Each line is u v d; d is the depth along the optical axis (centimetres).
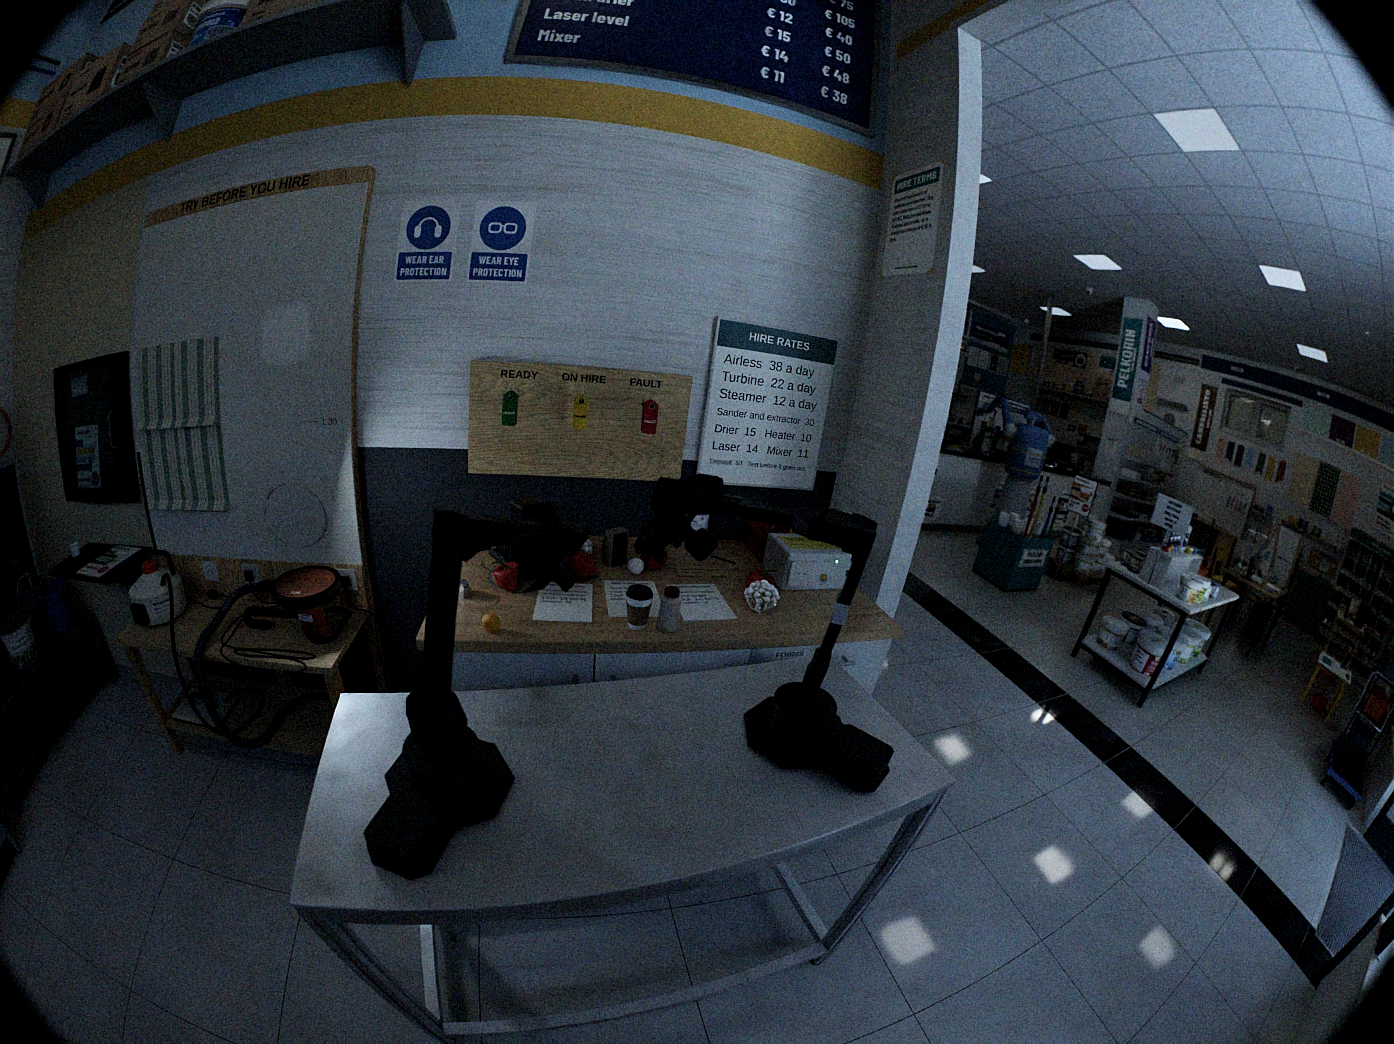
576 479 169.1
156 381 105.0
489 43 102.3
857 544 72.9
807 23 118.3
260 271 107.7
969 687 261.6
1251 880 89.4
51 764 67.8
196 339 106.7
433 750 63.8
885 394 164.2
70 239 62.3
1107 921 105.5
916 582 408.0
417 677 181.4
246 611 125.8
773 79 127.3
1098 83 166.2
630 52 114.2
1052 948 102.2
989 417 794.2
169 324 100.2
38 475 90.1
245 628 127.7
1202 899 95.4
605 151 129.4
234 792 119.0
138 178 71.4
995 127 289.3
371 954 51.6
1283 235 167.1
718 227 147.7
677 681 104.1
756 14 114.3
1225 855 111.2
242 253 102.6
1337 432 330.0
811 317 167.0
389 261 125.8
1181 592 221.8
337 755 66.0
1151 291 495.8
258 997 57.1
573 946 110.4
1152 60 110.7
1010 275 720.7
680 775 78.6
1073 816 161.3
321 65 85.9
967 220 123.1
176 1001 36.6
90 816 67.0
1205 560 642.7
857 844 157.4
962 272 129.5
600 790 73.0
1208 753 184.5
